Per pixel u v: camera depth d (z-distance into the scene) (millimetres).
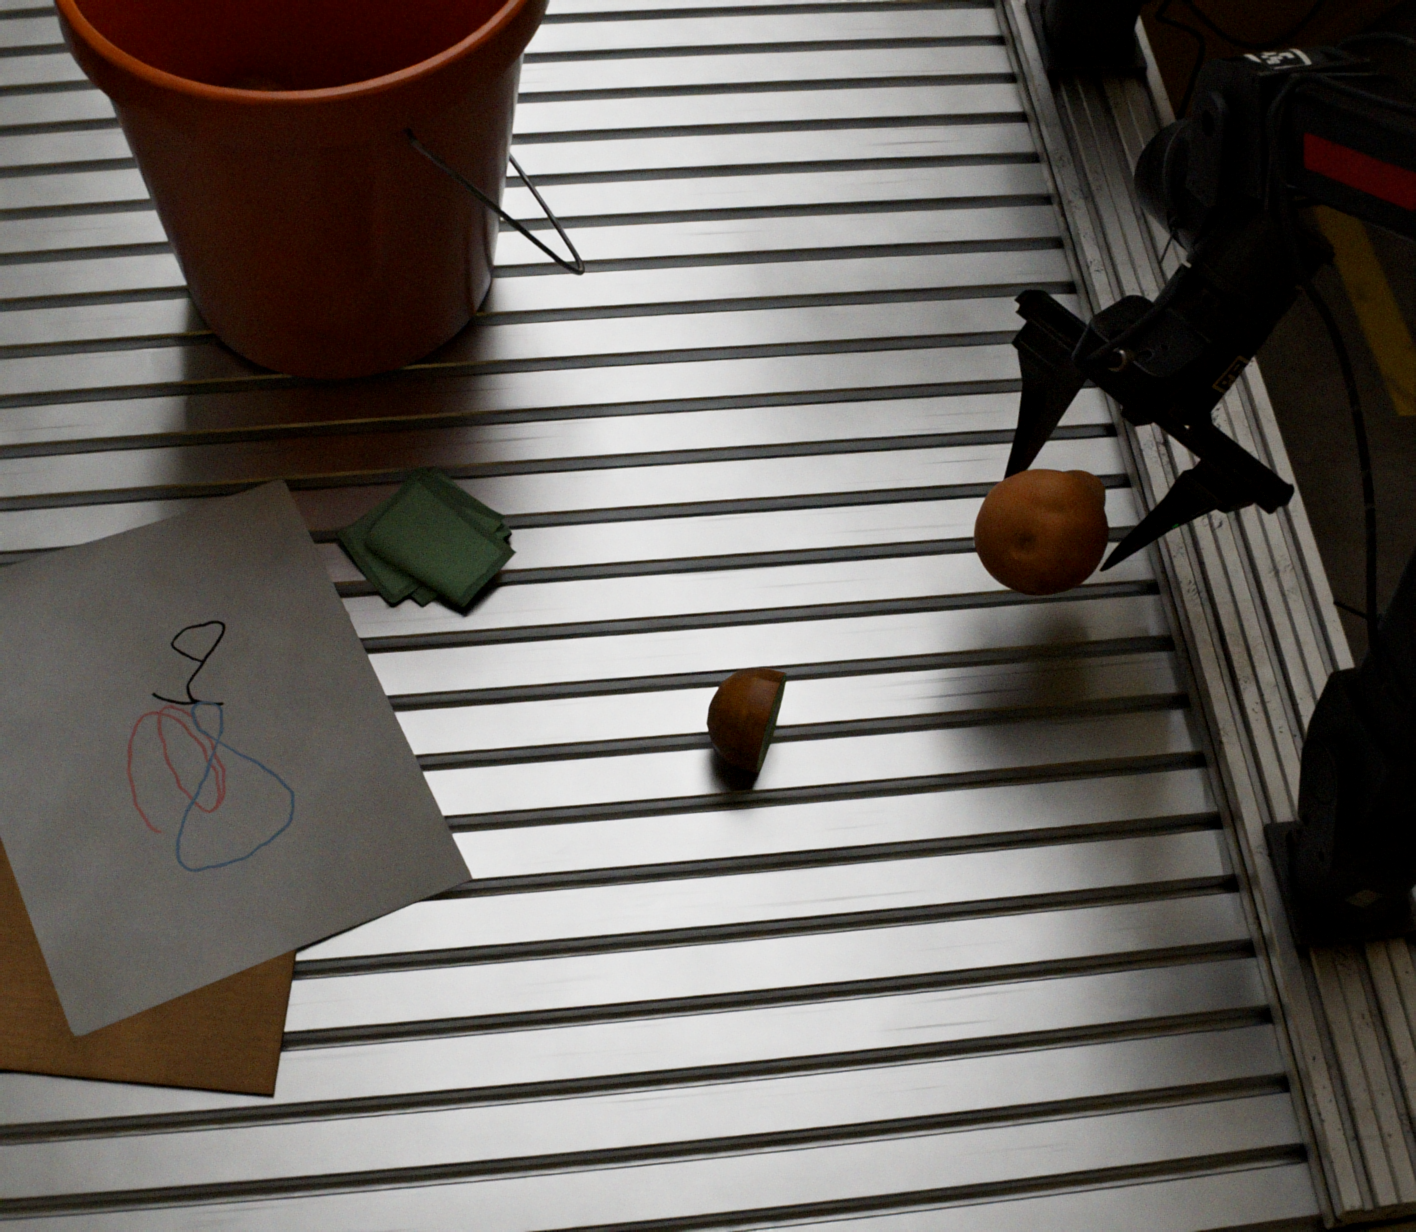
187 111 1000
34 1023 1020
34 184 1311
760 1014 1055
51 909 1053
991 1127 1033
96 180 1316
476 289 1245
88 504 1201
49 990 1030
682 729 1137
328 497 1200
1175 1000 1073
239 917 1058
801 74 1405
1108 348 938
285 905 1064
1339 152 885
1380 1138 1009
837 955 1075
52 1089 1007
